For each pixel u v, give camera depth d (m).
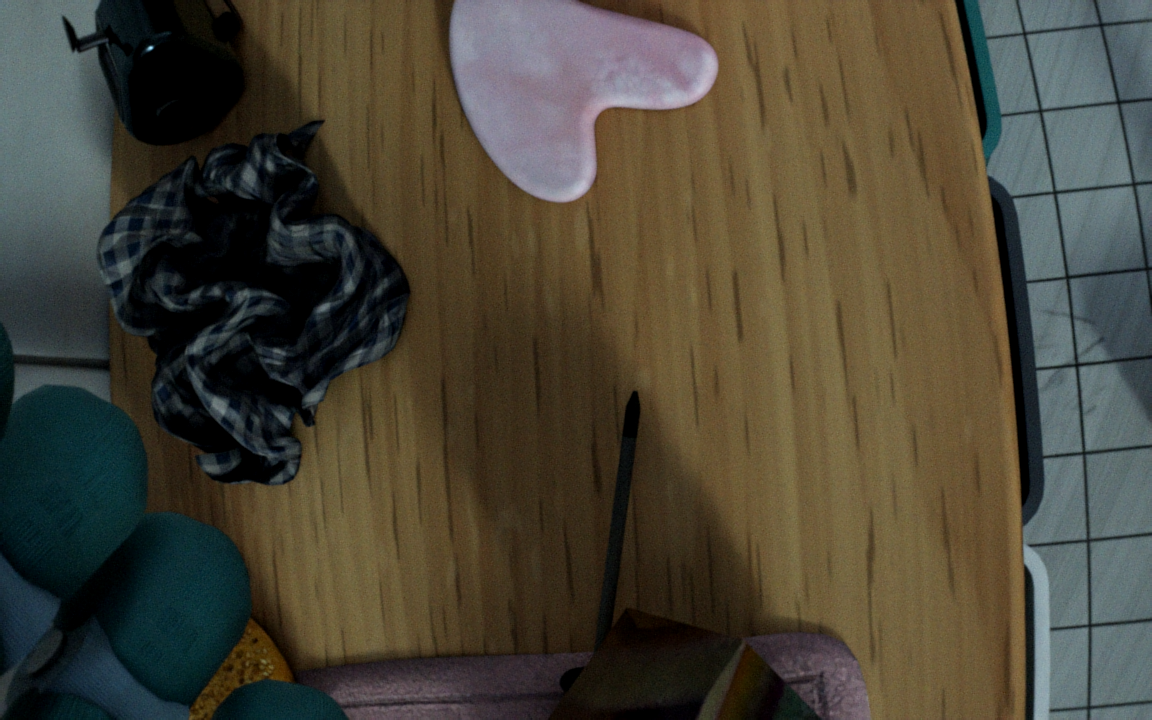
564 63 0.255
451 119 0.275
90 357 0.328
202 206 0.304
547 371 0.260
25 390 0.298
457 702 0.266
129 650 0.087
